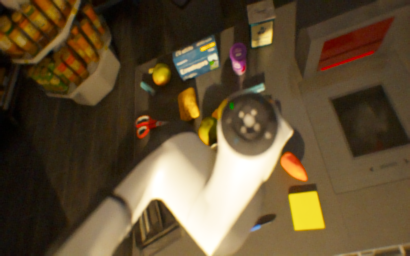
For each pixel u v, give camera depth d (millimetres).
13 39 1502
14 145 2477
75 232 197
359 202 544
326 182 582
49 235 1906
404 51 635
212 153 287
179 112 808
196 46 733
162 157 273
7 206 2182
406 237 495
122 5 2768
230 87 776
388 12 543
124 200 229
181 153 274
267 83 736
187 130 299
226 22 2120
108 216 215
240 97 240
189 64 778
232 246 245
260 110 230
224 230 238
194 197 253
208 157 276
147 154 274
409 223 501
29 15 1470
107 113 2196
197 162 267
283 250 559
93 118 2233
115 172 1919
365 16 558
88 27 1859
